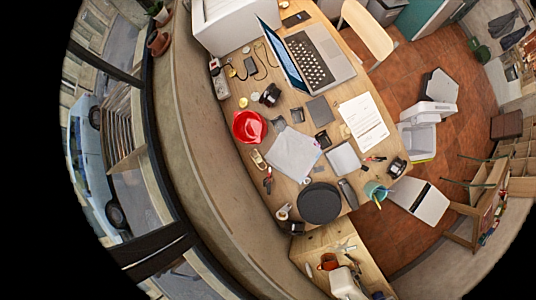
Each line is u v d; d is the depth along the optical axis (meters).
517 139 0.710
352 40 1.562
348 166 0.549
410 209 0.796
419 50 1.554
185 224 0.250
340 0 1.153
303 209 0.503
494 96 1.430
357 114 0.648
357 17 0.770
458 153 1.276
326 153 0.595
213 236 0.272
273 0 0.548
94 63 0.098
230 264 0.250
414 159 0.959
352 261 0.399
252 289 0.223
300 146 0.610
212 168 0.386
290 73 0.501
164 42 0.378
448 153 1.286
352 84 0.679
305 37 0.713
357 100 0.661
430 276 0.522
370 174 0.598
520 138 0.647
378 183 0.531
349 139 0.631
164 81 0.365
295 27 0.746
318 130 0.640
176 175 0.307
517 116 0.681
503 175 0.496
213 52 0.639
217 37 0.573
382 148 0.620
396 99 1.425
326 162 0.612
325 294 0.347
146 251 0.078
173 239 0.176
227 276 0.207
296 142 0.615
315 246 0.443
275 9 0.602
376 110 0.651
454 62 1.537
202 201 0.295
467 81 1.478
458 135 1.325
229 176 0.453
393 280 0.819
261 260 0.291
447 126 1.354
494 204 0.438
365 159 0.610
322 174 0.602
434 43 1.589
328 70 0.676
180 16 0.492
